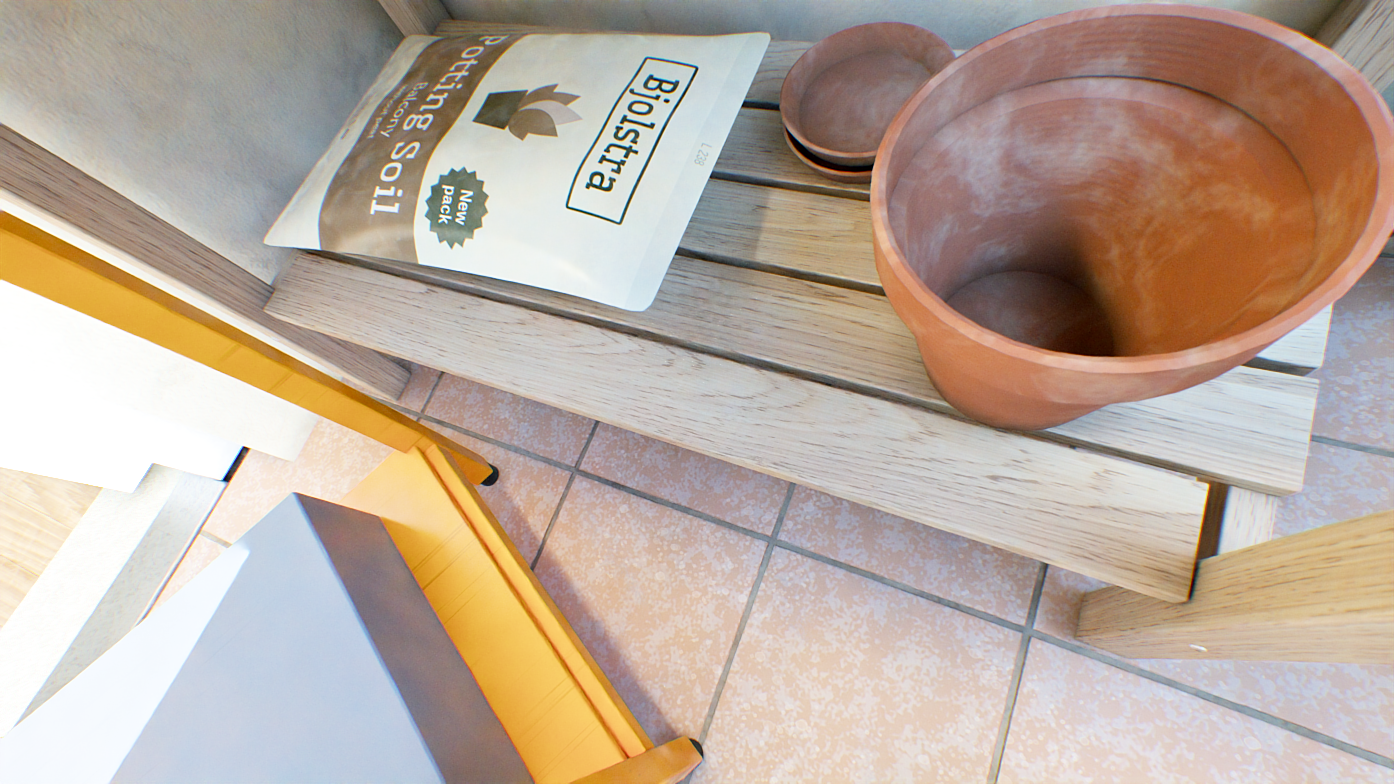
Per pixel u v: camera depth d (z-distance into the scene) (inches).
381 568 21.06
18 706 32.36
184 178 25.90
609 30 27.15
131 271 25.19
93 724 19.03
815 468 17.48
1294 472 14.62
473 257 20.05
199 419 28.81
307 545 19.36
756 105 22.92
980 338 10.55
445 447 25.92
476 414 31.63
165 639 19.47
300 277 25.62
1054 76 13.36
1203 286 13.19
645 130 19.55
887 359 18.04
